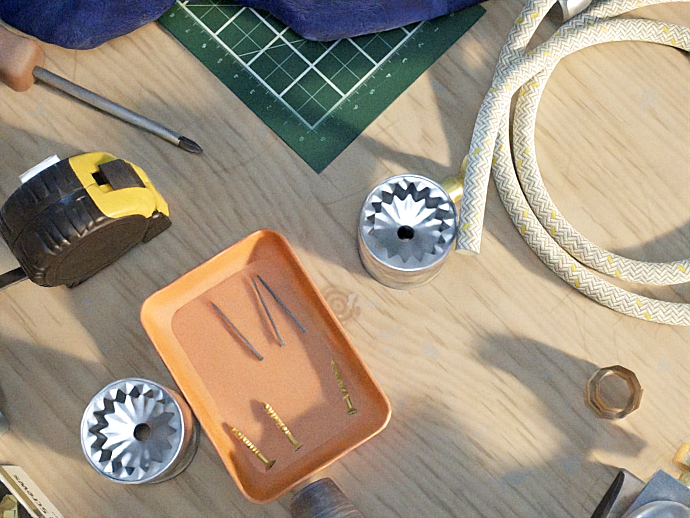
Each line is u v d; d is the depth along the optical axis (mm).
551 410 507
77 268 491
